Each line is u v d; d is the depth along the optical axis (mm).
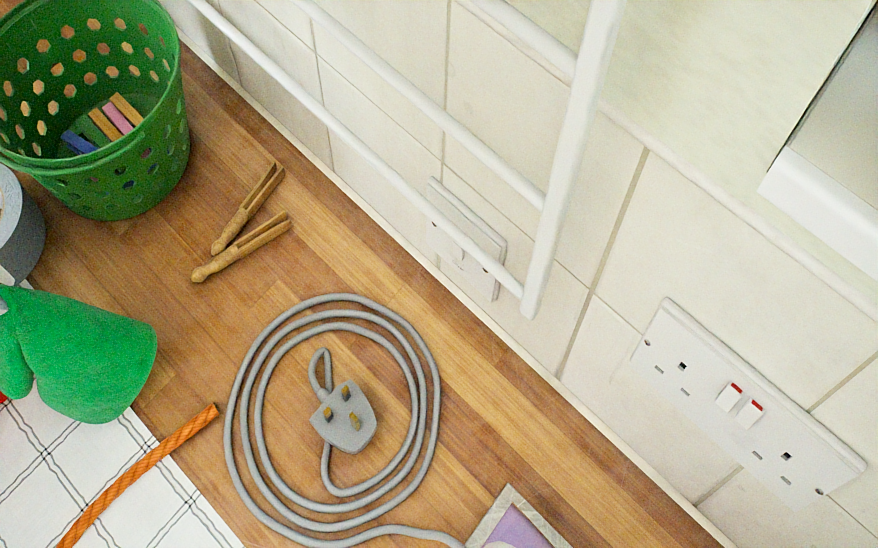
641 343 501
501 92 463
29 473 609
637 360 518
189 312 680
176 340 668
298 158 762
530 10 399
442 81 505
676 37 339
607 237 474
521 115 462
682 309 459
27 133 708
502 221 559
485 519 603
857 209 315
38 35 704
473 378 661
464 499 613
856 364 381
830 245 330
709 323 450
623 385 576
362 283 700
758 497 530
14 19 681
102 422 610
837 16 279
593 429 643
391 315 679
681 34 336
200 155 759
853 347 375
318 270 704
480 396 653
